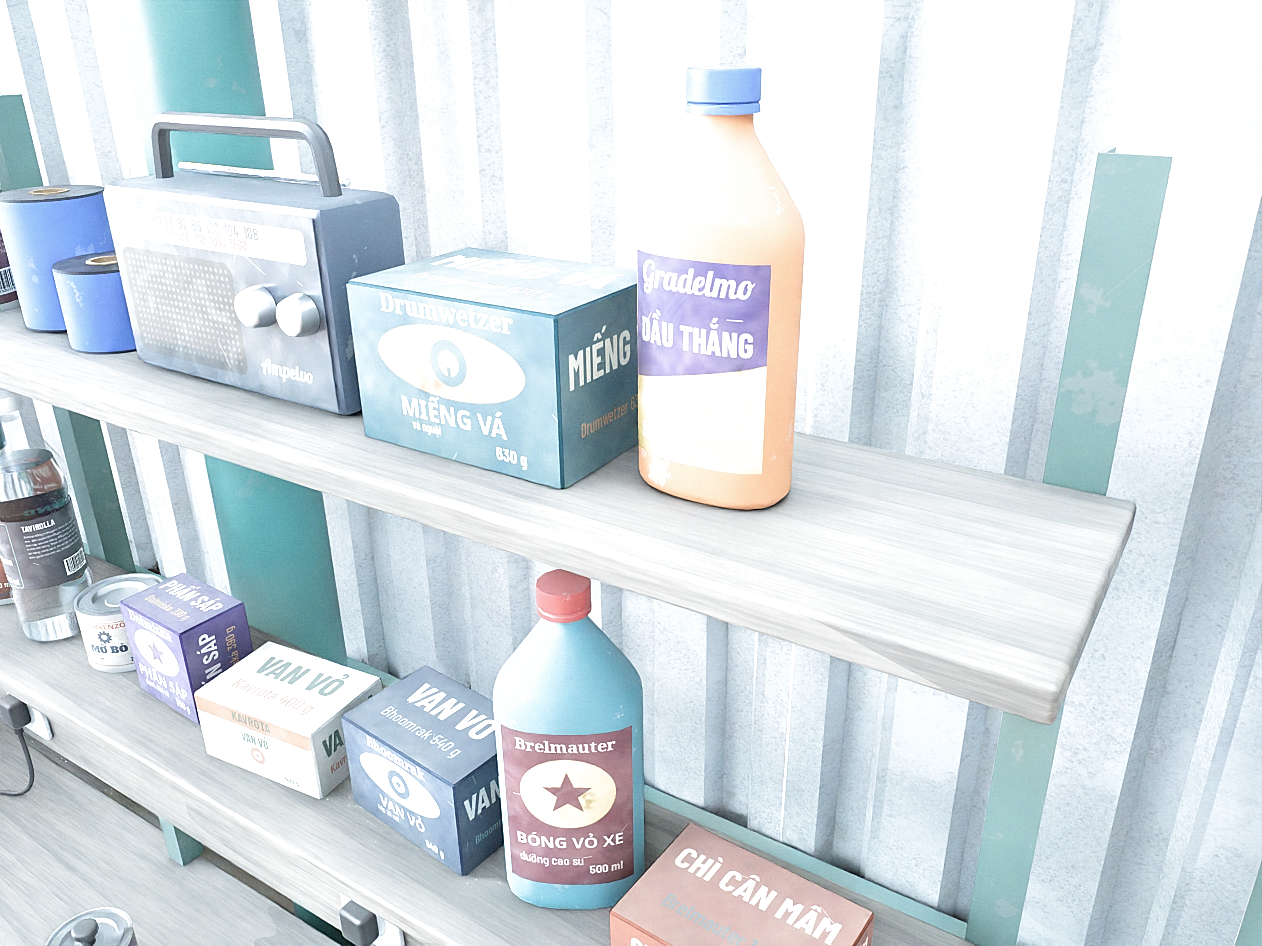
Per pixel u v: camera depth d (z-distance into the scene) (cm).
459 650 124.3
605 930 65.2
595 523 47.6
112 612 90.1
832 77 73.6
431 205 98.8
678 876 62.7
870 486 51.0
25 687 89.8
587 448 51.9
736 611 42.2
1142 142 64.4
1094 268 46.7
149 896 125.2
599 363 51.1
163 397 64.4
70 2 119.1
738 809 107.6
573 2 82.4
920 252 76.6
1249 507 70.2
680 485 49.2
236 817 75.1
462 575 115.7
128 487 152.4
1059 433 50.2
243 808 75.7
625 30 83.0
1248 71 60.0
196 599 85.9
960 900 95.8
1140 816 82.8
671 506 49.1
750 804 103.4
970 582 42.2
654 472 50.0
